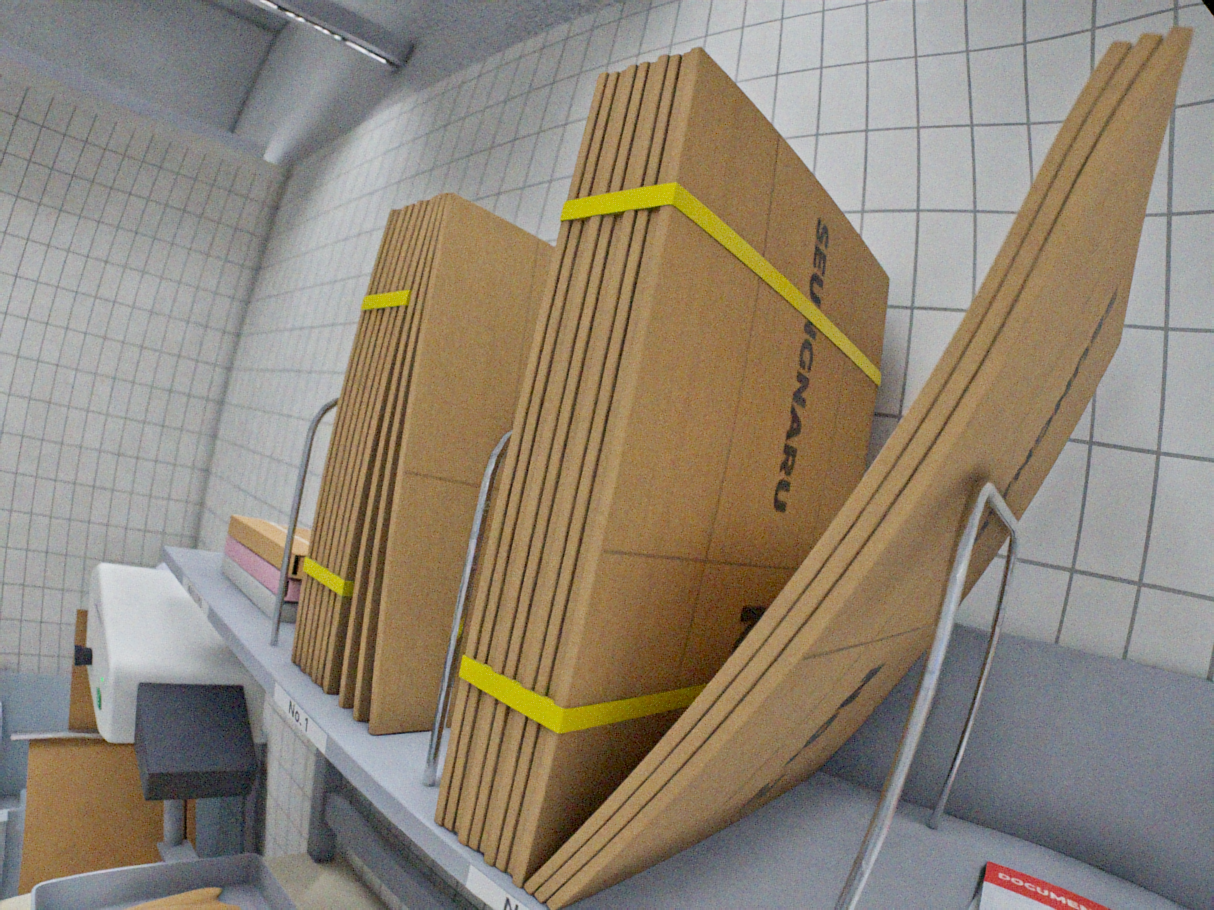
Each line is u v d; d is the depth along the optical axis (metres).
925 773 0.453
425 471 0.465
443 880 0.833
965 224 0.510
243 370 1.715
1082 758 0.366
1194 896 0.304
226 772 0.724
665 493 0.319
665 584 0.330
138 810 0.997
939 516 0.232
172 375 1.679
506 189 0.994
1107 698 0.364
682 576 0.341
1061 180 0.171
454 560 0.485
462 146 1.118
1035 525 0.441
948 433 0.196
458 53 1.228
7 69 1.178
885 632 0.296
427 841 0.329
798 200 0.387
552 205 0.909
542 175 0.939
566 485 0.309
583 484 0.304
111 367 1.537
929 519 0.223
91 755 0.931
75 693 0.891
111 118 1.379
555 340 0.335
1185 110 0.375
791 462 0.418
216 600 0.638
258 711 0.843
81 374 1.473
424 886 0.792
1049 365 0.235
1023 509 0.413
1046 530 0.433
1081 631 0.397
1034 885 0.305
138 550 1.659
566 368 0.323
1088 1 0.430
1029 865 0.341
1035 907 0.282
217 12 2.552
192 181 1.604
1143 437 0.383
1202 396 0.354
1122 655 0.370
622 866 0.277
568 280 0.336
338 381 1.265
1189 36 0.146
